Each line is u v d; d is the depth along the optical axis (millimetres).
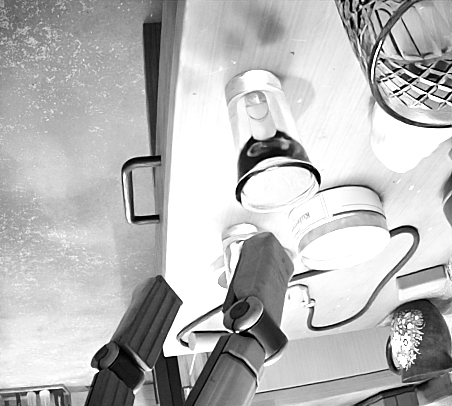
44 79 1124
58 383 4006
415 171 401
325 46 256
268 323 130
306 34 245
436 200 459
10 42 980
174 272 495
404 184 419
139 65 1172
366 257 456
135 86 1239
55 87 1161
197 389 115
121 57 1131
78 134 1356
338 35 249
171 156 328
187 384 1858
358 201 396
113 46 1090
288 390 894
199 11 218
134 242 2035
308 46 254
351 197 396
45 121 1267
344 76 281
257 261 148
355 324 828
